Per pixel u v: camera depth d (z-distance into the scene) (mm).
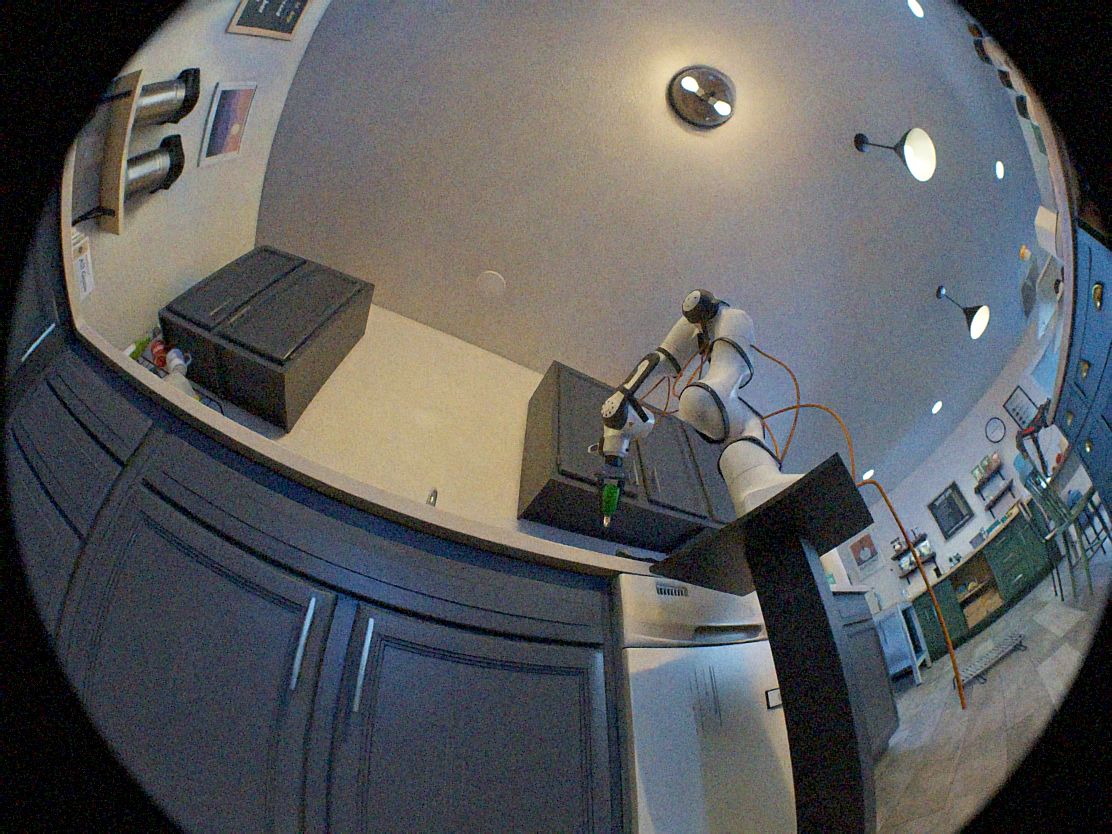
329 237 1518
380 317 1788
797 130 1153
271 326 948
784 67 911
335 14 602
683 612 626
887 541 3238
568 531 1476
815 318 1917
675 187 1461
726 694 529
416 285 1781
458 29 857
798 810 179
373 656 349
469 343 2051
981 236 1183
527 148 1334
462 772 287
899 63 591
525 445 1671
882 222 1400
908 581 2700
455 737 325
